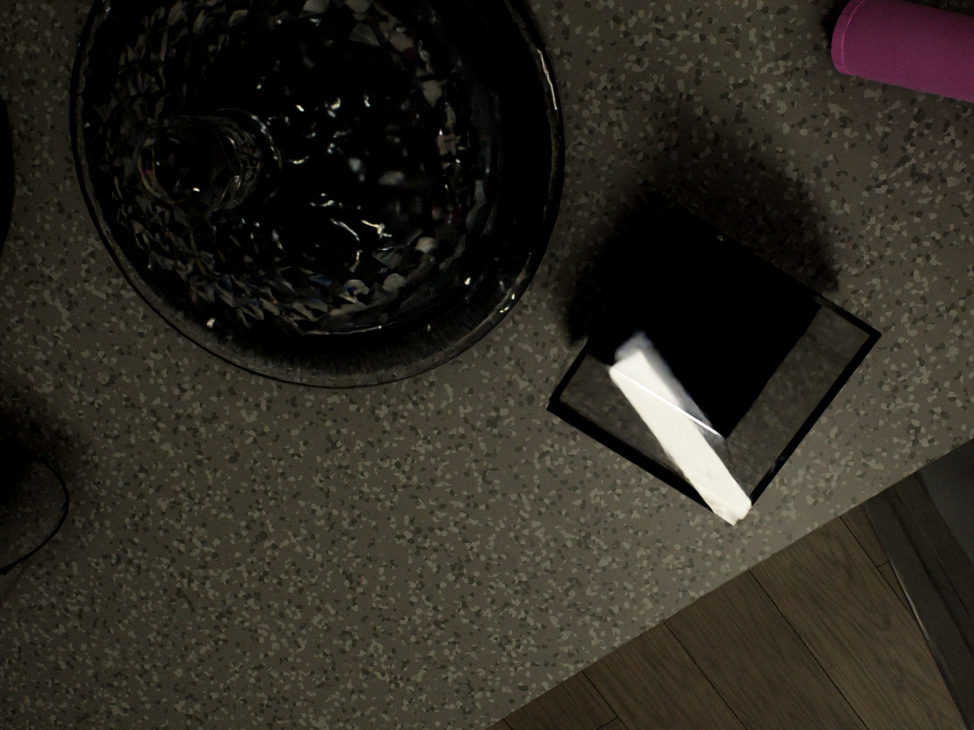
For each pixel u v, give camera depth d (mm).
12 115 384
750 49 353
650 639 1433
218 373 406
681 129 363
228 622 438
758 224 370
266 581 431
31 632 449
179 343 404
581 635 424
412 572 423
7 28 375
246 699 448
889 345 378
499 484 408
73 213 393
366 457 410
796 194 366
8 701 461
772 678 1432
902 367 380
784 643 1415
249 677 445
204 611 438
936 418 384
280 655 440
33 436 421
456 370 396
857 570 1374
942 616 531
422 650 433
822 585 1385
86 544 434
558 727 1487
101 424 417
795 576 1385
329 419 407
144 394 411
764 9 349
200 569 432
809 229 369
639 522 407
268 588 432
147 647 445
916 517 639
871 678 1417
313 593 430
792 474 396
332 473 414
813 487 396
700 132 363
